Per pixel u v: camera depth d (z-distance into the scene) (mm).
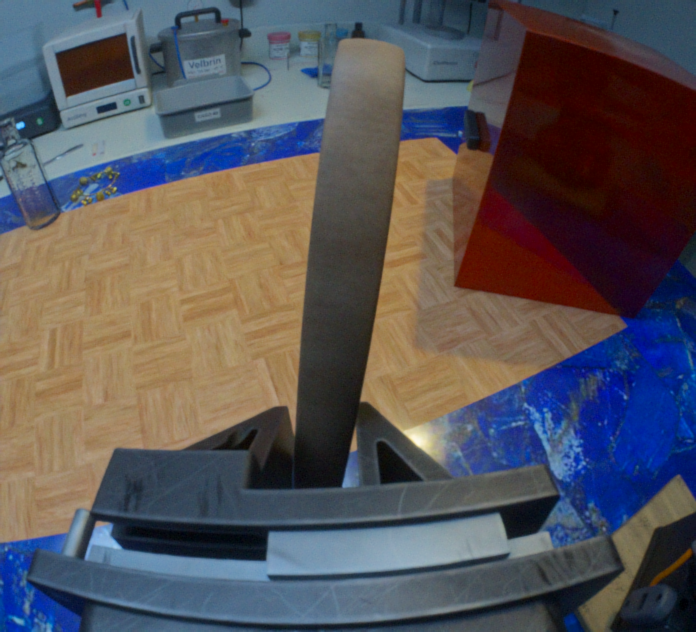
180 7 917
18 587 192
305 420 109
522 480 66
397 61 92
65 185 534
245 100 714
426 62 923
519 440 314
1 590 185
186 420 309
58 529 233
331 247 91
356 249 91
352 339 98
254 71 988
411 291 418
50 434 284
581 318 407
